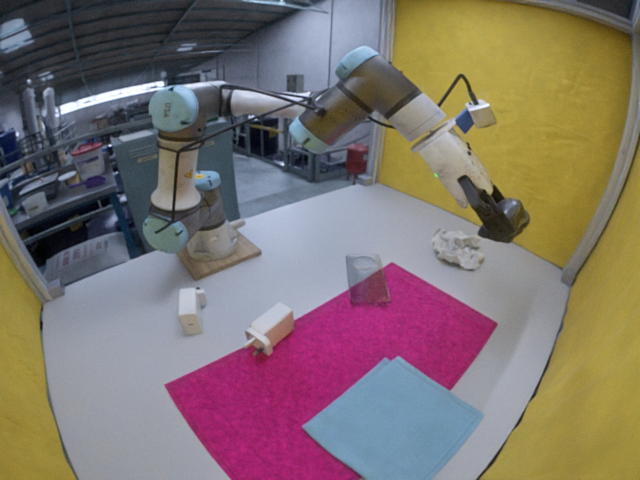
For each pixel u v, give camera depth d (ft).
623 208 1.176
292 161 11.784
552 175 1.907
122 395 1.067
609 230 1.369
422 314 1.697
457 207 2.902
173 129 1.080
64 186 4.077
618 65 0.834
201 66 51.220
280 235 2.475
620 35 0.606
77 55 19.843
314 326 1.615
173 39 26.562
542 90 1.597
